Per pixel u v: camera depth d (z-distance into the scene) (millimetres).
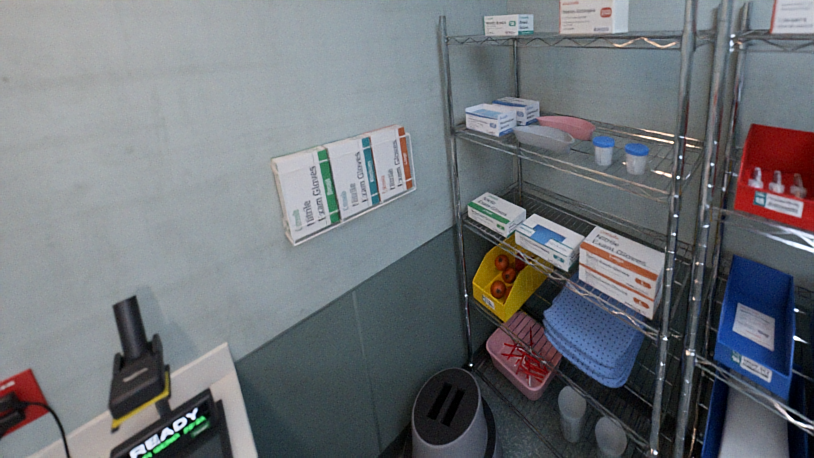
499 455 1265
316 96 966
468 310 1508
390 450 1334
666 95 1154
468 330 1527
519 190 1729
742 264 942
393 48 1140
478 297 1443
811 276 972
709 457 906
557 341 1233
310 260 1007
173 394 783
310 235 998
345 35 1010
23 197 601
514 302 1374
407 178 1161
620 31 873
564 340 1201
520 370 1494
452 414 1338
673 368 1341
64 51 617
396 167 1124
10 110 580
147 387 573
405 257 1281
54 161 622
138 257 723
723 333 837
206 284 819
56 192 628
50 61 606
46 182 618
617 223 1392
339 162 975
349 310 1126
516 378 1412
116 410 547
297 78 922
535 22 1482
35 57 593
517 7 1537
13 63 577
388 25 1116
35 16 589
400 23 1150
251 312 901
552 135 1119
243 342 895
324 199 949
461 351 1612
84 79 638
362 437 1226
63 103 623
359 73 1058
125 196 697
